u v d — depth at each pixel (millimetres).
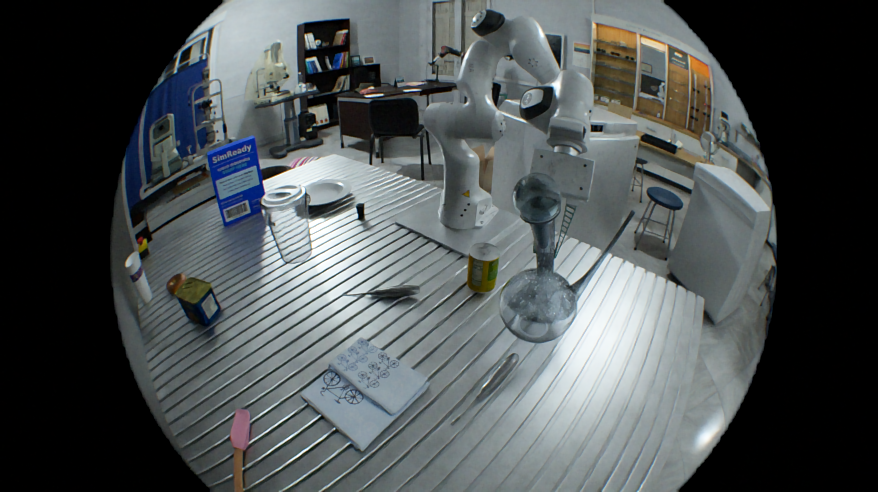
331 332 734
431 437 524
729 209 1337
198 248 998
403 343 708
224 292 813
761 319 1469
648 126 3391
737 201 1232
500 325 754
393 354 682
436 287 863
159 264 906
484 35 824
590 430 516
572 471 448
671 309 786
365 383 602
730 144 2800
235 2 2745
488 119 869
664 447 439
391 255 977
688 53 2454
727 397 1068
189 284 704
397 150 4061
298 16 3995
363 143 4375
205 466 367
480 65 883
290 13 3841
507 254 986
